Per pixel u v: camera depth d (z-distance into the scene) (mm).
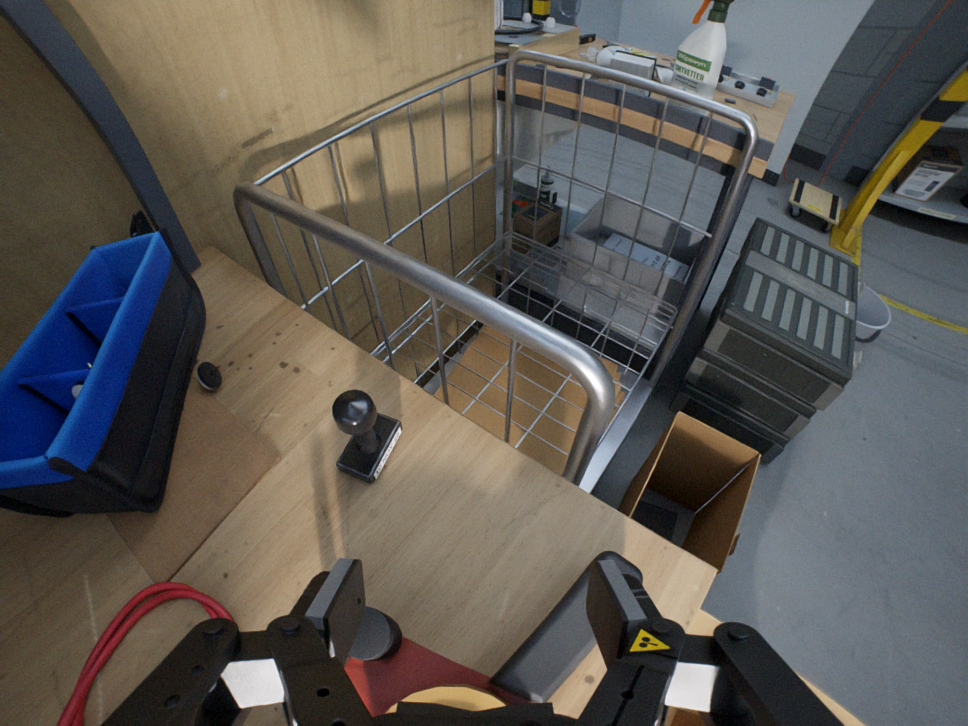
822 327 1019
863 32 2008
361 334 1072
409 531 359
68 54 341
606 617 115
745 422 1261
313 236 490
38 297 440
